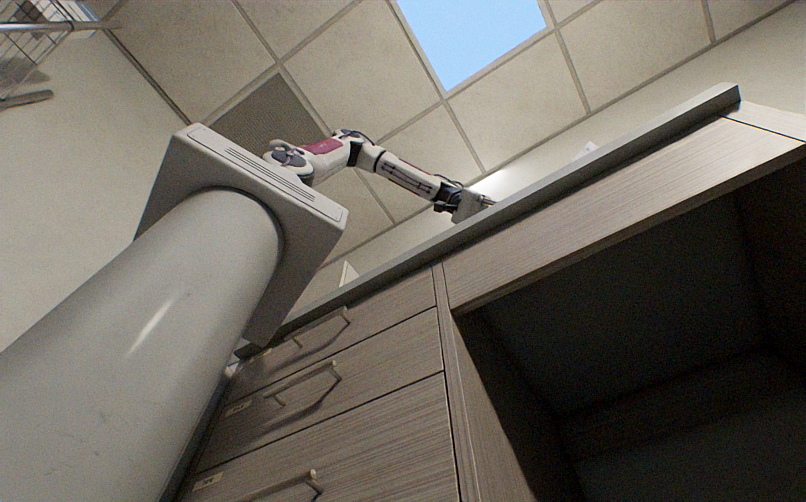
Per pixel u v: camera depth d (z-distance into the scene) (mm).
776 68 1516
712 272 719
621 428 842
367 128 2148
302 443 541
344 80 2027
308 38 1939
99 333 317
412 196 2345
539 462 611
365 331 664
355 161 1186
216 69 2015
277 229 601
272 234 580
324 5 1862
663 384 861
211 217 503
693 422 780
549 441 763
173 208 554
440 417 444
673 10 1840
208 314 400
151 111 1960
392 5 1855
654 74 1979
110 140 1648
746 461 713
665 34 1890
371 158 1160
